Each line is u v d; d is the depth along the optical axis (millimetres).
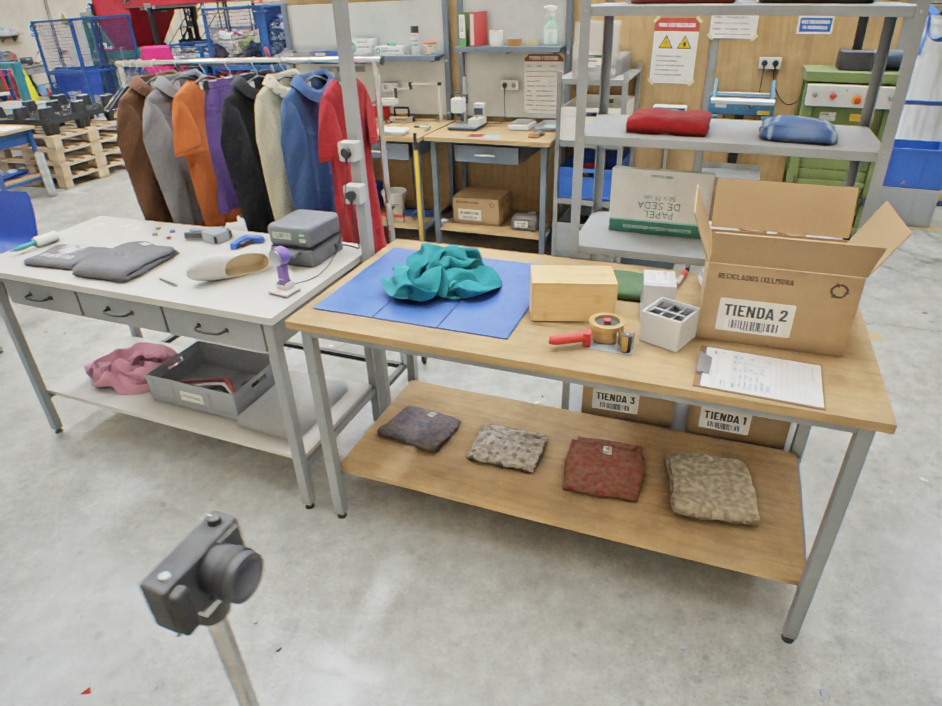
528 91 4765
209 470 2794
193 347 3037
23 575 2295
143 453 2912
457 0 4609
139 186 2986
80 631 2081
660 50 4330
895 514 2417
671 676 1887
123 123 2843
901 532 2336
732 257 1690
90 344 3867
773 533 2052
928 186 5036
